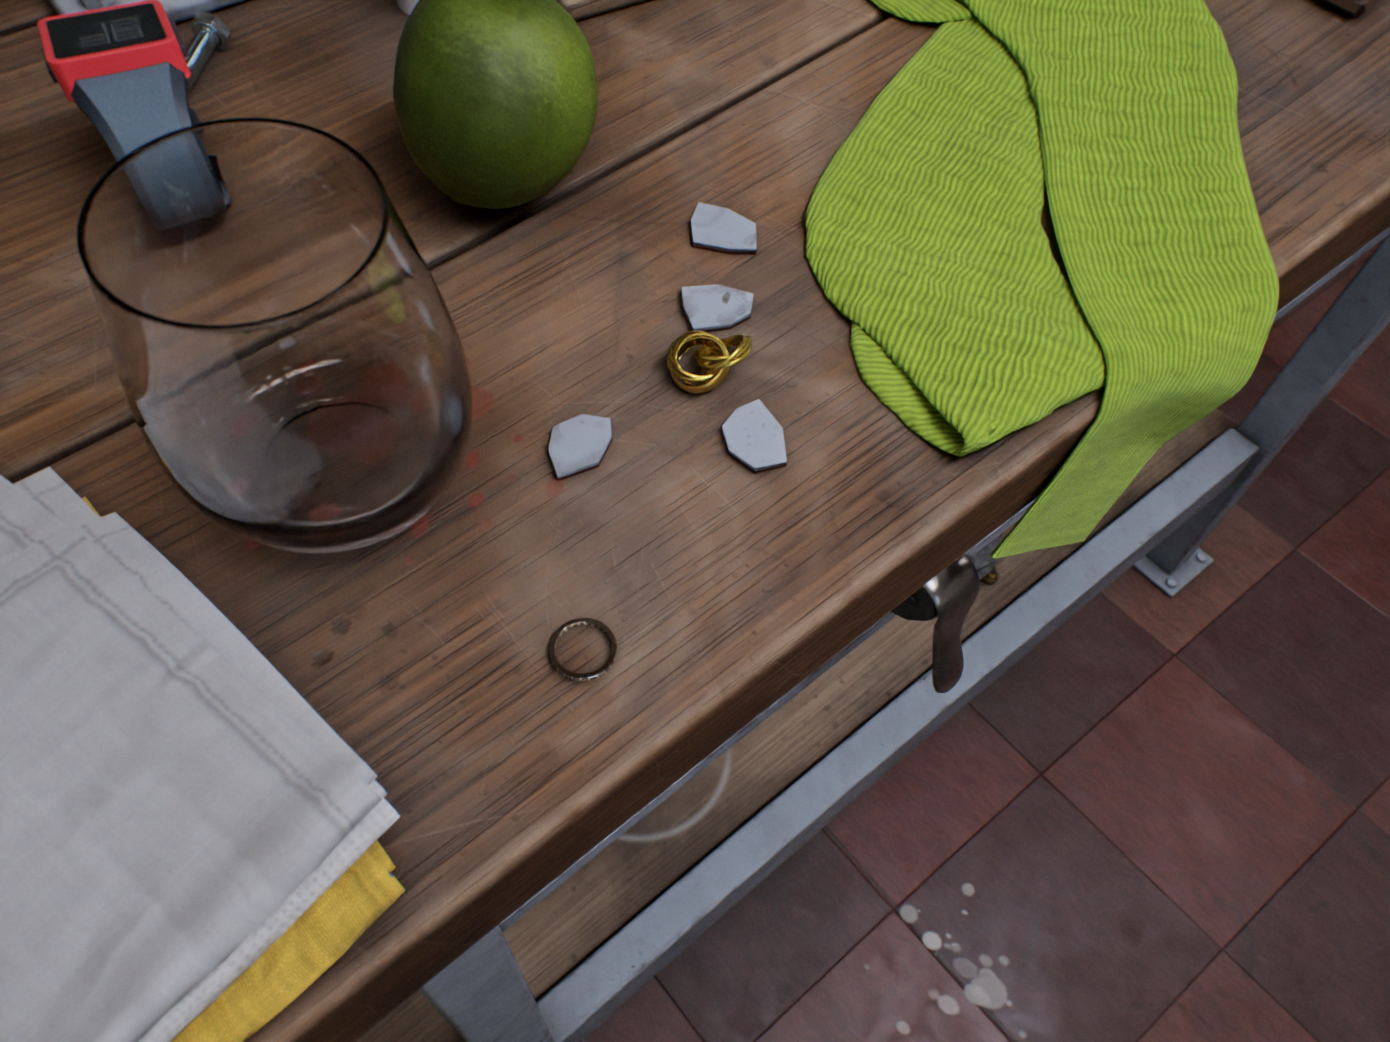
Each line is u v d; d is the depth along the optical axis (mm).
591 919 936
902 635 1078
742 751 1013
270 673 316
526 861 310
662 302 407
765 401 385
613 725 323
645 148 451
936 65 470
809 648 354
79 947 278
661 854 965
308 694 326
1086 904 1176
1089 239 422
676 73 471
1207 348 404
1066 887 1184
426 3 377
